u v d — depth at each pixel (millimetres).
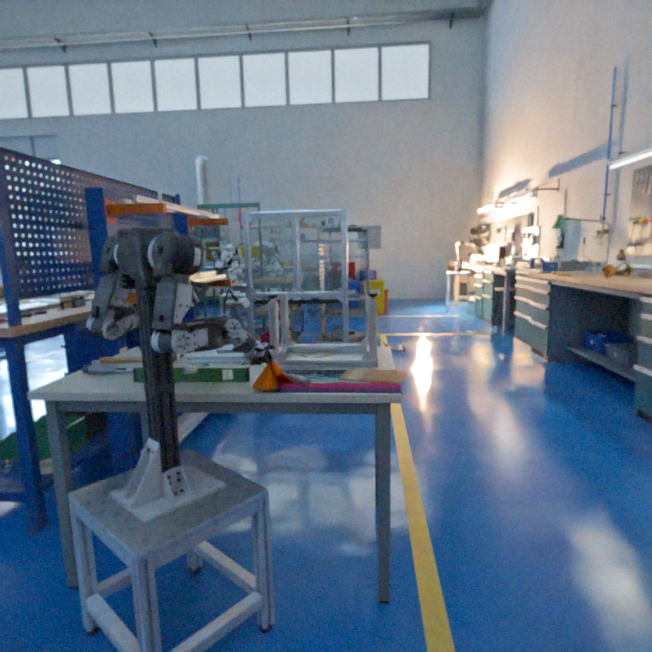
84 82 10938
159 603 1536
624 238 4610
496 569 1666
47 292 2038
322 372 1624
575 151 5678
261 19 10268
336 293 3691
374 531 1907
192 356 1804
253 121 10644
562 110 6047
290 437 2895
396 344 5698
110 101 10870
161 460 1291
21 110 11175
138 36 10434
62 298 2445
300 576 1650
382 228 10795
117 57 10667
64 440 1537
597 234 5004
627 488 2205
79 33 10362
